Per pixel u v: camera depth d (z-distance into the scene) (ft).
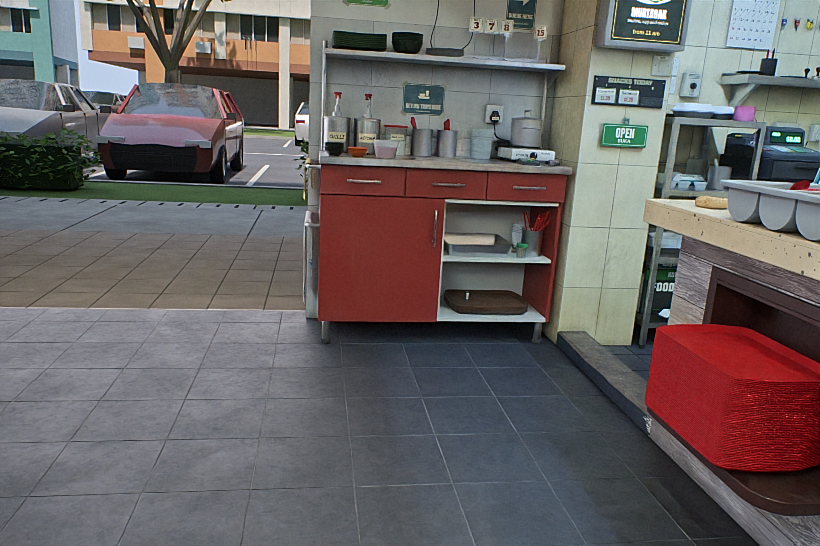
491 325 11.048
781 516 5.267
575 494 6.124
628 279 10.121
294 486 5.995
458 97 10.314
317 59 9.865
